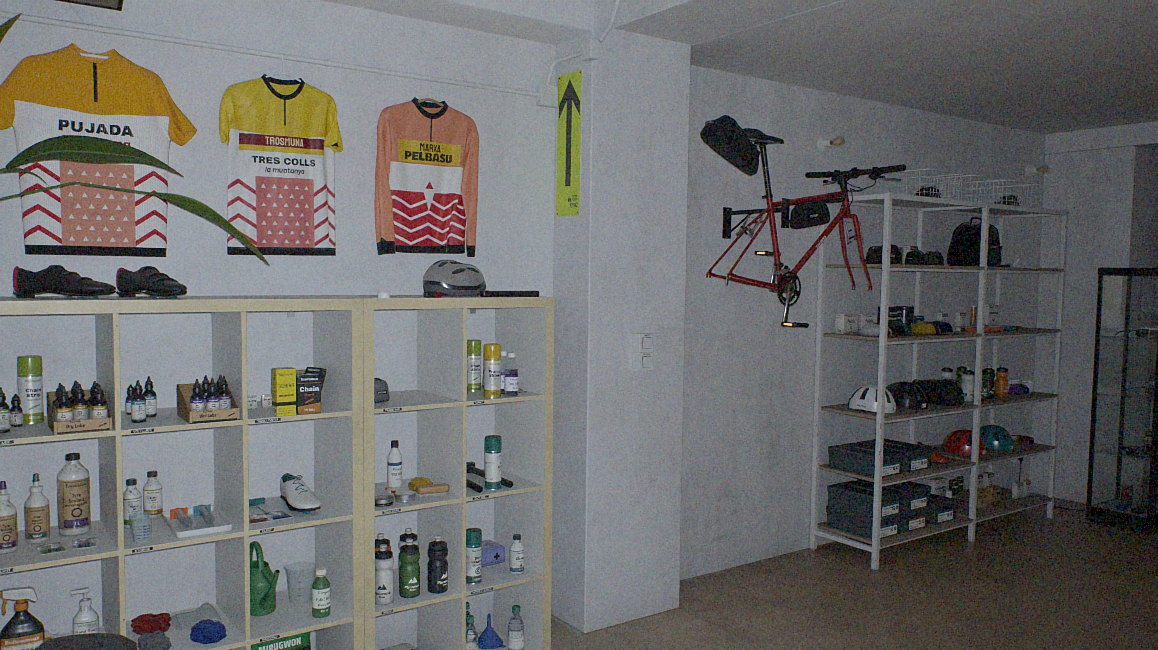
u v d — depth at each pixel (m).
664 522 4.076
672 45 3.924
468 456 3.778
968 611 4.168
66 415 2.482
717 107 4.482
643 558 4.016
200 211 2.722
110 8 2.841
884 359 4.661
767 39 3.870
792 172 4.832
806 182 4.903
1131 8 3.361
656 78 3.883
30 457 2.849
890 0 3.301
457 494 3.253
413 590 3.185
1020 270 5.380
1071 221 6.199
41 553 2.535
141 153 2.671
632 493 3.954
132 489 2.796
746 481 4.777
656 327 3.974
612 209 3.789
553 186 3.941
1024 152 6.186
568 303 3.874
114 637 1.371
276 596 3.186
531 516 3.507
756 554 4.859
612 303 3.821
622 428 3.897
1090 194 6.091
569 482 3.908
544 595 3.456
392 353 3.548
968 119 5.764
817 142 4.934
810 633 3.888
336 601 3.135
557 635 3.832
